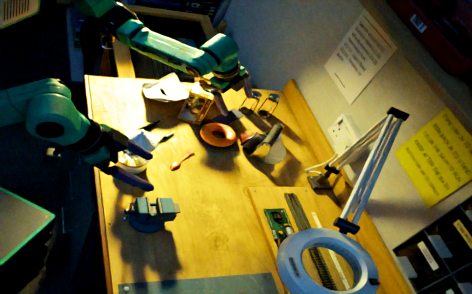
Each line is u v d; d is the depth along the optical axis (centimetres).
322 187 142.4
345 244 84.3
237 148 145.5
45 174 218.3
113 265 106.2
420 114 117.2
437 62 85.4
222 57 107.5
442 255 87.7
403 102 122.5
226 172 136.9
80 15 255.0
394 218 123.5
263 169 142.2
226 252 117.4
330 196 142.4
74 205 176.0
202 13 230.6
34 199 207.4
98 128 80.4
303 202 134.9
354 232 87.2
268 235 122.8
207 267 112.8
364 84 136.0
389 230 124.9
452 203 107.6
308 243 82.2
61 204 209.5
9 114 80.1
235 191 132.7
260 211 127.8
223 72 113.9
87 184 149.4
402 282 118.1
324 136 151.3
